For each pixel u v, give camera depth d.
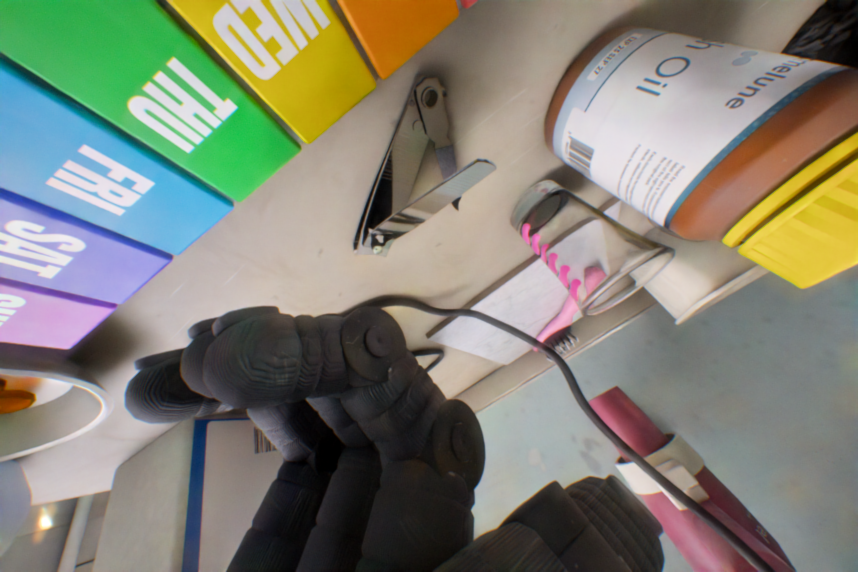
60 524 0.498
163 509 0.158
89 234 0.065
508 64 0.102
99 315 0.081
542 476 0.428
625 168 0.100
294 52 0.057
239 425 0.208
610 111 0.099
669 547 0.341
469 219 0.159
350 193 0.114
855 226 0.063
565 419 0.440
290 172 0.098
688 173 0.083
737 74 0.076
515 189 0.156
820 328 0.347
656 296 0.353
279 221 0.110
